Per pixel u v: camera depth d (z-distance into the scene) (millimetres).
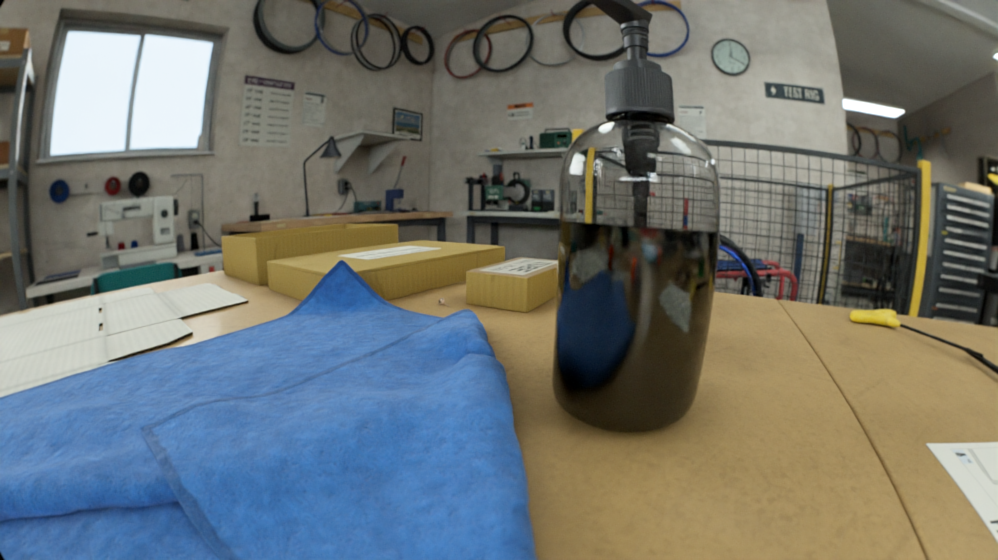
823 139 1920
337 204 2802
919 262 753
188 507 67
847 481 84
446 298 367
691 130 2450
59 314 212
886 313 251
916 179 727
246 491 82
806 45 1805
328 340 235
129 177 1343
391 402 138
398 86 3140
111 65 1136
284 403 141
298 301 339
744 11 1990
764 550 70
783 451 113
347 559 72
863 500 72
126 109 1320
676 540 82
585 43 2711
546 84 2955
